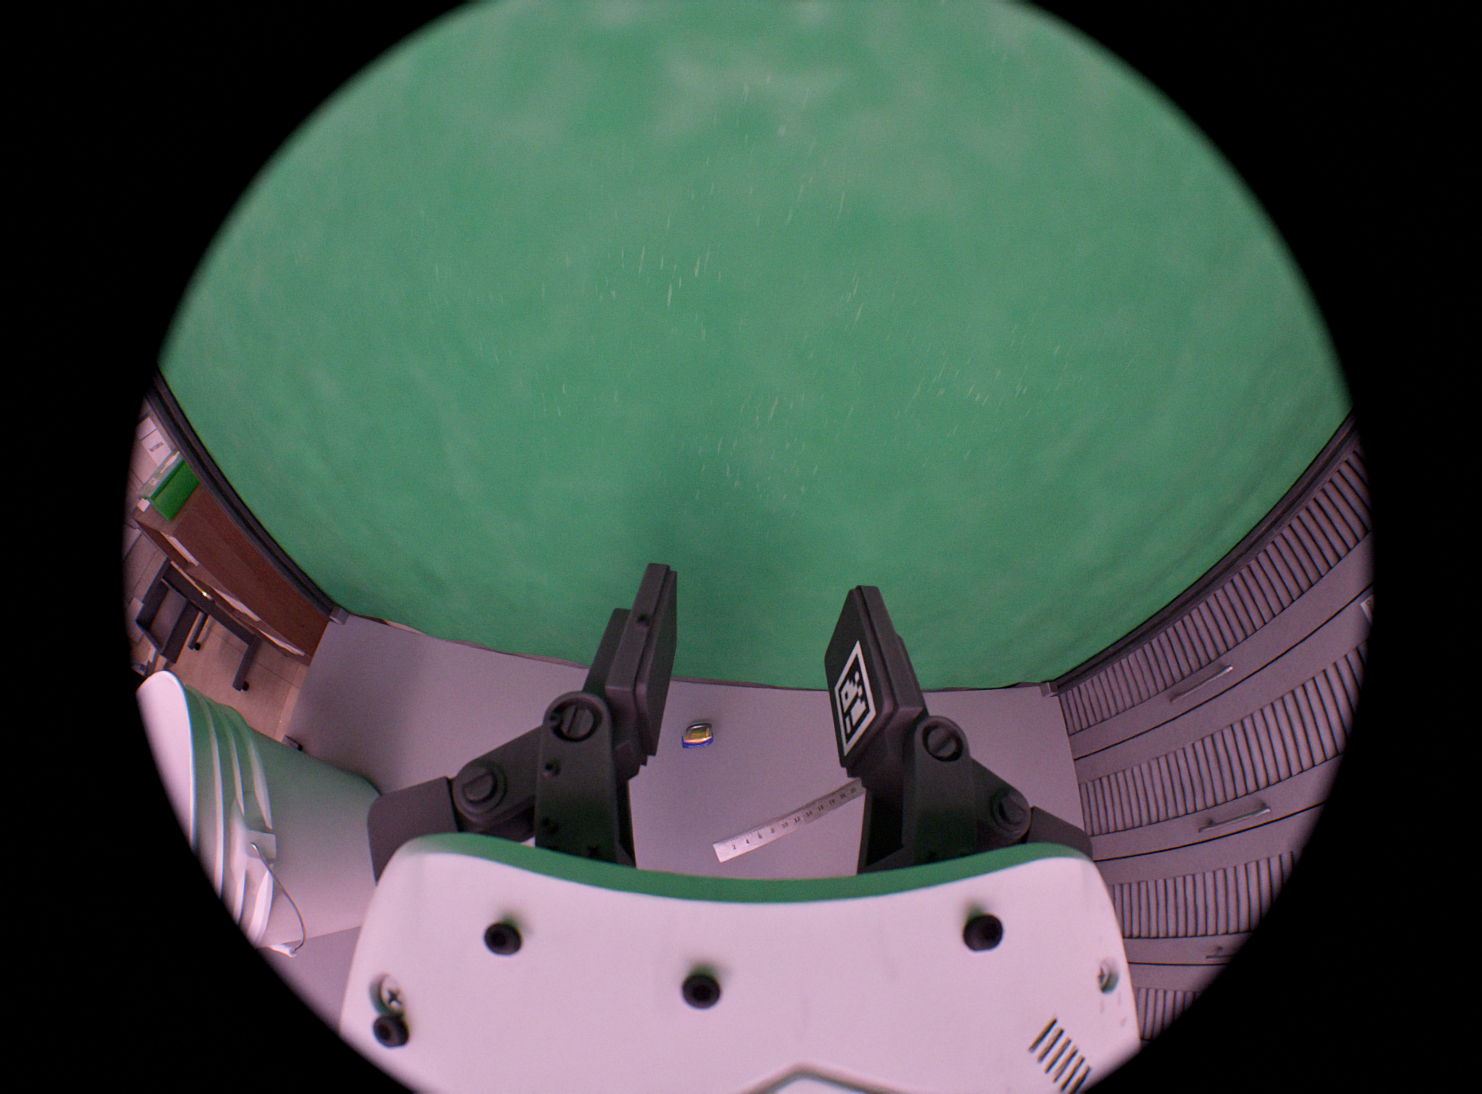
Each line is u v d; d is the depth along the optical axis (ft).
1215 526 0.838
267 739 0.594
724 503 0.937
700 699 1.857
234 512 0.740
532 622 1.518
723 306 0.559
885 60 0.201
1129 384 0.541
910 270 0.479
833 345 0.606
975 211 0.372
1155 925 0.860
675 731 1.736
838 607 1.297
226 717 0.402
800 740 1.800
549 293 0.503
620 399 0.693
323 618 2.477
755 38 0.192
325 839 0.594
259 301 0.281
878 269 0.487
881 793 0.229
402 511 0.931
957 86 0.209
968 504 0.883
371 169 0.213
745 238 0.464
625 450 0.795
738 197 0.409
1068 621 1.421
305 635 2.195
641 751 0.239
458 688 1.612
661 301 0.545
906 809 0.175
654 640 0.240
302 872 0.410
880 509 0.921
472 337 0.538
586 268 0.480
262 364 0.407
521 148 0.289
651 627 0.249
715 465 0.843
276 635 2.199
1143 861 1.266
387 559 1.163
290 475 0.731
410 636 1.696
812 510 0.945
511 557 1.123
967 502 0.877
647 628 0.243
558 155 0.316
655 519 0.977
